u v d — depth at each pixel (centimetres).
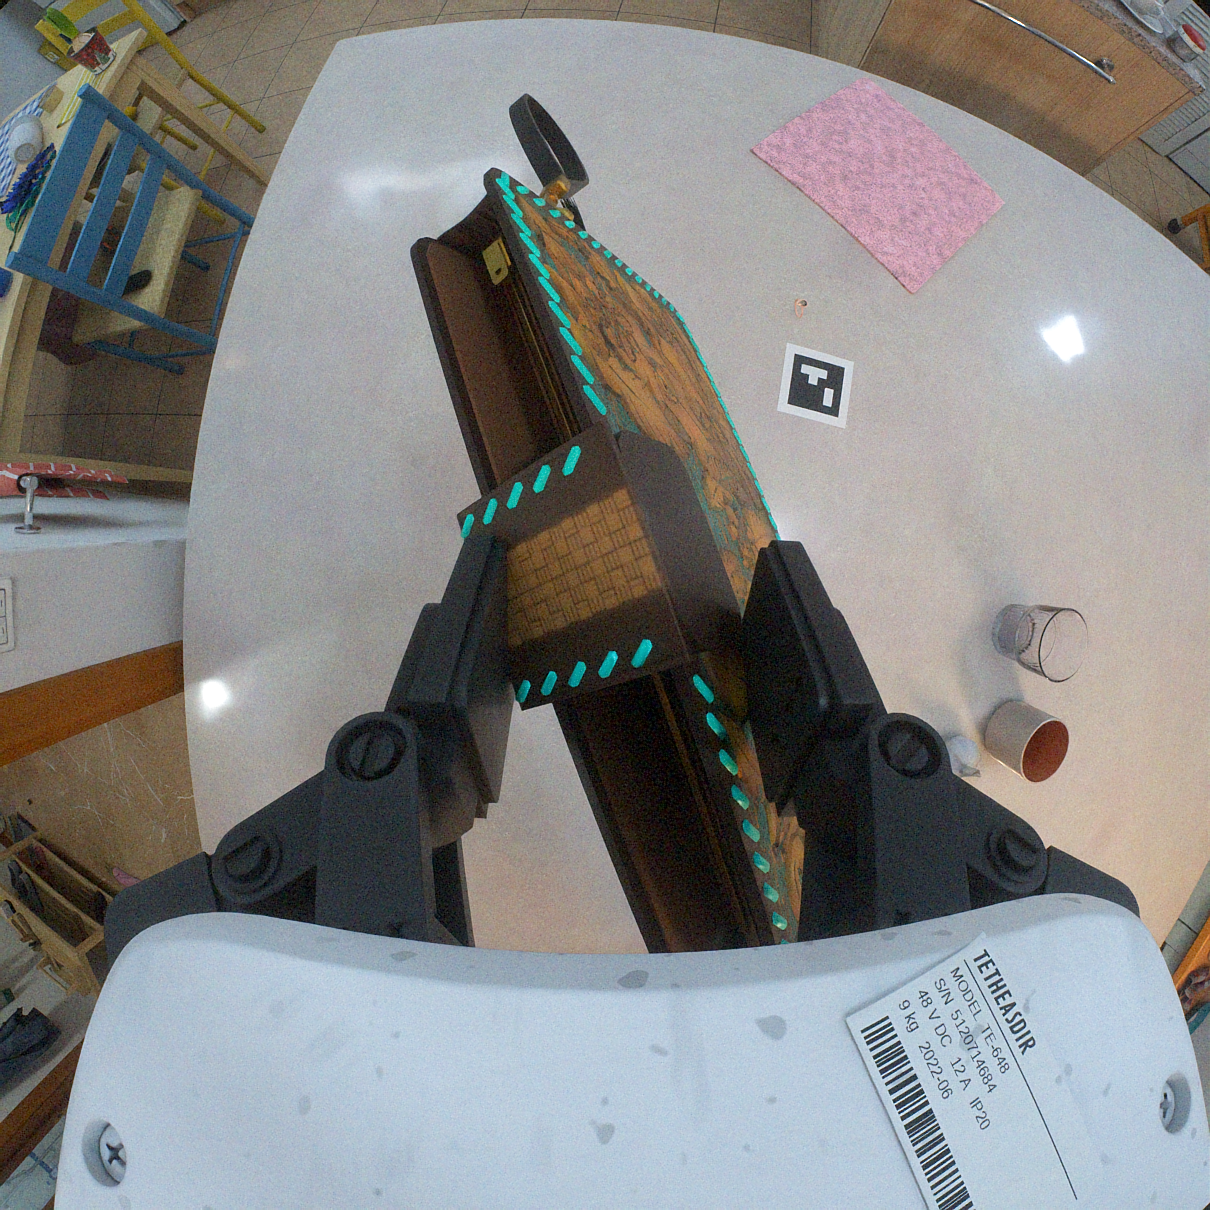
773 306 46.3
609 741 9.9
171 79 69.3
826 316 46.1
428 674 6.4
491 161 45.0
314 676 54.9
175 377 127.7
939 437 47.1
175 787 150.3
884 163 41.8
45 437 133.5
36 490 42.9
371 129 44.5
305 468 51.4
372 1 101.1
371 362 49.3
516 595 9.1
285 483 51.8
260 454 51.4
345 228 46.9
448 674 6.4
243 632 54.7
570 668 8.7
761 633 9.0
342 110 43.9
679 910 9.9
